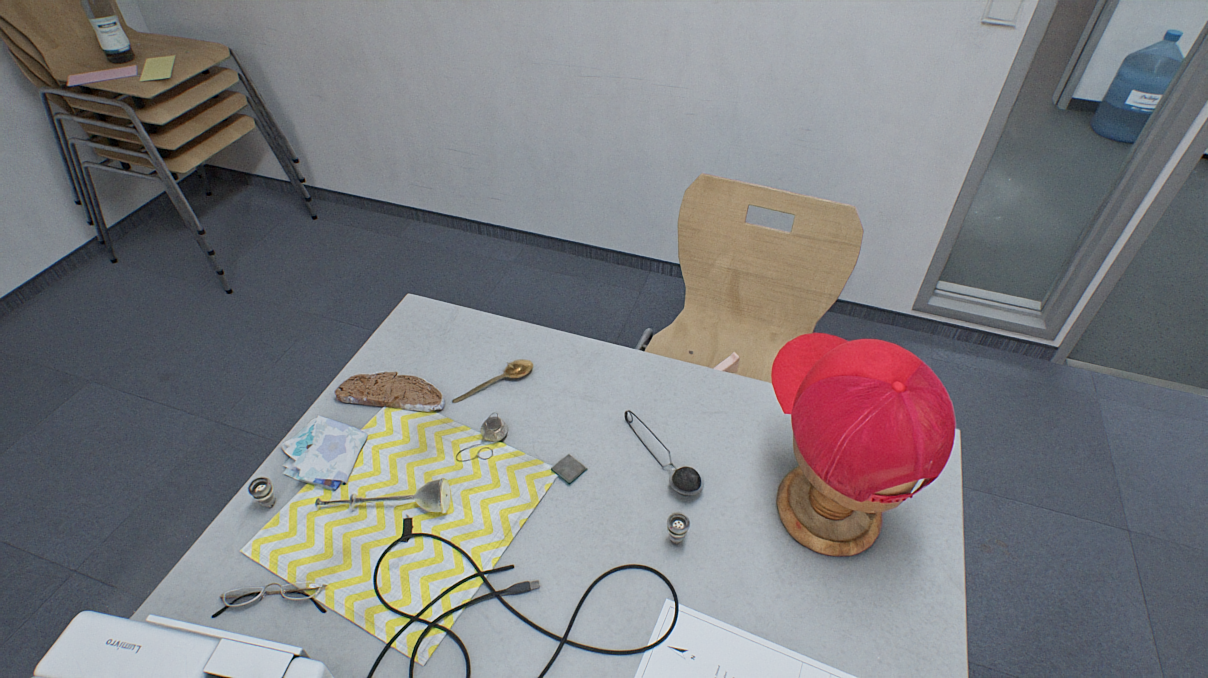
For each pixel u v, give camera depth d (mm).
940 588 901
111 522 1777
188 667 712
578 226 2550
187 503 1822
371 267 2568
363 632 848
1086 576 1708
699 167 2228
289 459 1030
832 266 1488
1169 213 2924
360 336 2298
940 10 1714
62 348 2238
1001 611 1640
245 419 2033
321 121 2619
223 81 2302
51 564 1690
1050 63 4109
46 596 1631
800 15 1829
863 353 800
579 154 2343
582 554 930
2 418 2022
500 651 834
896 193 2067
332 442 1028
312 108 2591
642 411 1114
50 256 2451
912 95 1869
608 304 2433
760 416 1110
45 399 2078
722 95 2045
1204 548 1770
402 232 2733
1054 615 1635
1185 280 2587
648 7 1945
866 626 863
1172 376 2219
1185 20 3246
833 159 2063
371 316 2371
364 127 2570
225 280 2423
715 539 949
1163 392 2166
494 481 1009
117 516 1790
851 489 808
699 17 1918
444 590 886
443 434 1070
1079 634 1602
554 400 1129
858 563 925
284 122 2684
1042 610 1643
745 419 1105
